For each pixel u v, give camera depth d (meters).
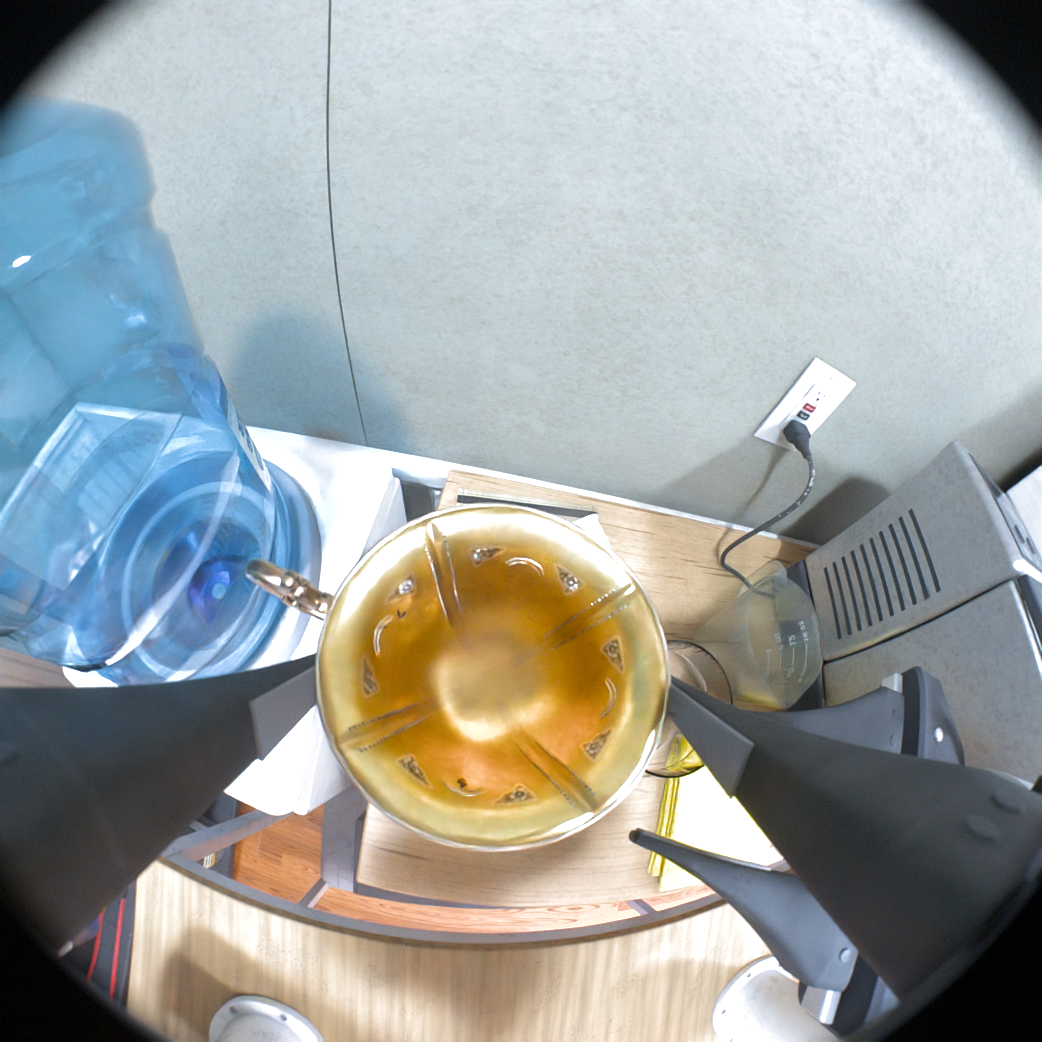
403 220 0.217
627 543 0.409
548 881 0.205
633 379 0.320
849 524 0.440
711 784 0.247
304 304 0.282
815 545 0.500
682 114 0.125
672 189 0.173
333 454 0.333
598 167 0.172
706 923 0.185
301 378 0.363
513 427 0.397
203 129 0.116
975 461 0.139
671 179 0.167
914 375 0.214
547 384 0.341
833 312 0.207
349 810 0.695
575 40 0.094
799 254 0.181
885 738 0.067
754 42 0.065
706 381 0.304
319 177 0.180
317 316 0.294
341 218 0.213
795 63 0.066
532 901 0.192
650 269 0.230
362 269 0.253
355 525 0.296
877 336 0.204
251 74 0.091
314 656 0.081
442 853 0.211
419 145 0.166
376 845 0.205
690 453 0.387
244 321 0.295
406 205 0.207
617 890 0.201
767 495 0.423
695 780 0.249
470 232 0.225
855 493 0.380
